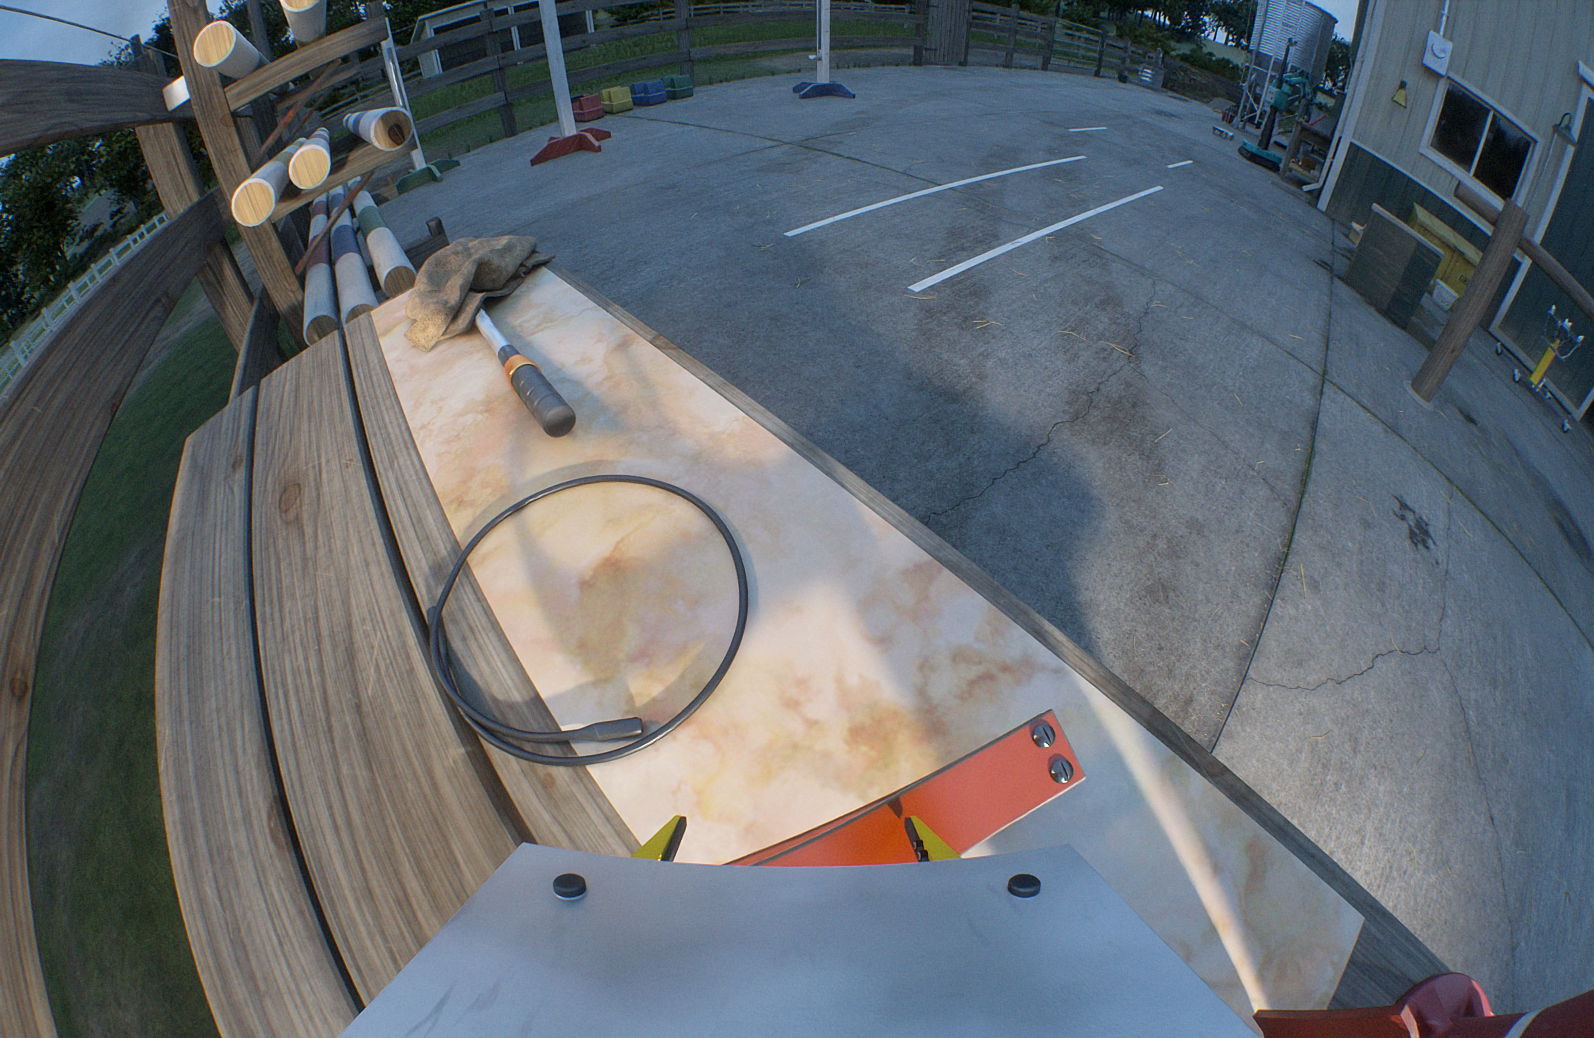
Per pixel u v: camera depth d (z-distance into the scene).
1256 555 1.055
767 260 1.898
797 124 3.497
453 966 0.053
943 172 2.698
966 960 0.064
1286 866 0.185
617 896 0.080
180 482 0.378
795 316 1.636
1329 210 3.754
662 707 0.261
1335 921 0.157
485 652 0.278
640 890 0.083
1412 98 2.204
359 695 0.254
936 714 0.257
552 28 2.613
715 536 0.327
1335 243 3.033
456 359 0.464
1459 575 0.968
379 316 0.548
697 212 2.259
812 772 0.241
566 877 0.081
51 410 0.183
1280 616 0.949
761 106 4.072
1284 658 0.886
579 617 0.292
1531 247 0.763
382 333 0.517
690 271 1.858
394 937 0.174
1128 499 1.165
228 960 0.134
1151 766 0.232
